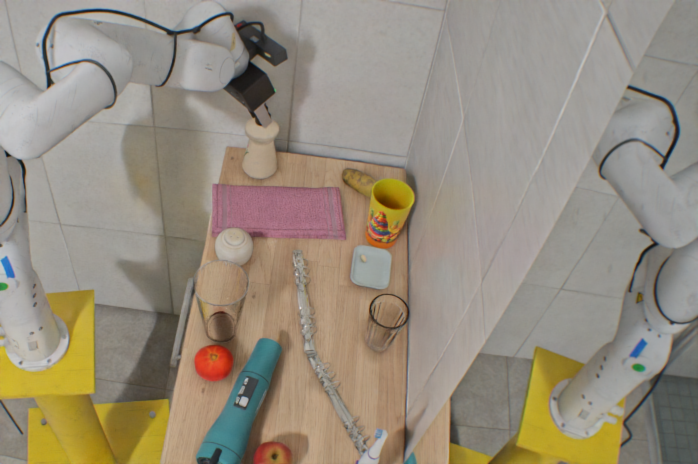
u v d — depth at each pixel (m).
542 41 0.620
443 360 0.938
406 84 1.303
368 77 1.307
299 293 1.263
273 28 1.245
